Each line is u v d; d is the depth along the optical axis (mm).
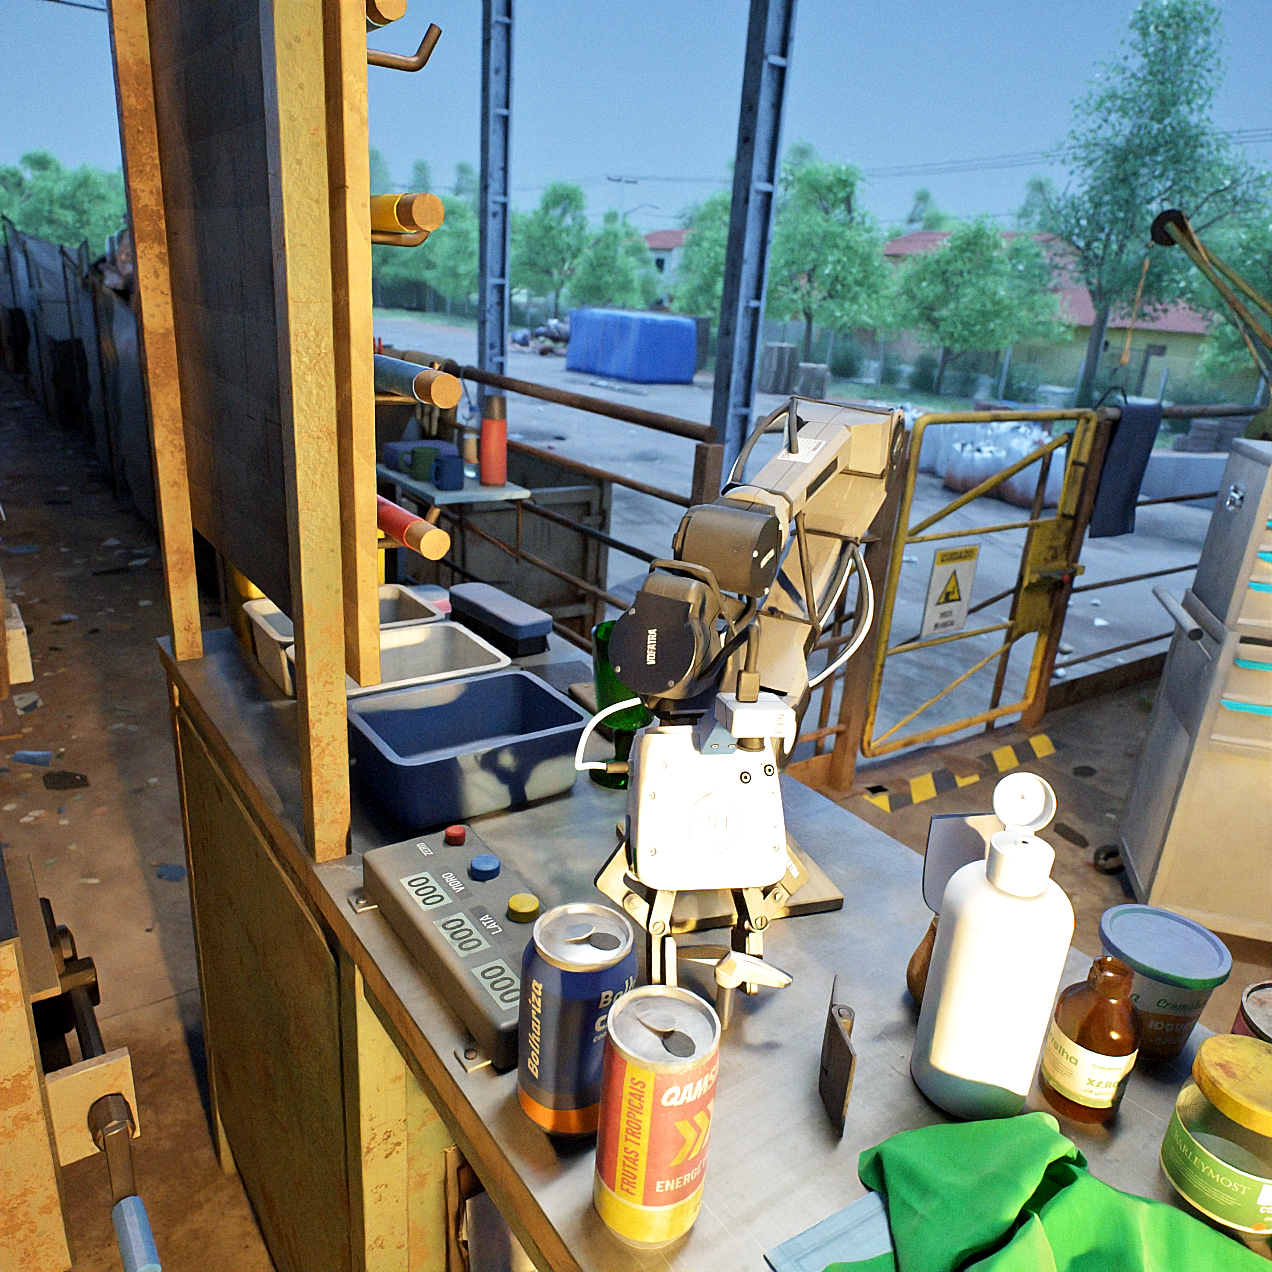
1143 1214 511
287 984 946
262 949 1016
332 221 637
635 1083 456
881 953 734
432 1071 623
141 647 3422
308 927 848
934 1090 593
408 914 687
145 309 1022
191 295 964
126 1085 746
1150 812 2238
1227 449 24843
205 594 3988
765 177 12233
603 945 532
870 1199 529
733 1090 598
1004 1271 454
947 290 35759
